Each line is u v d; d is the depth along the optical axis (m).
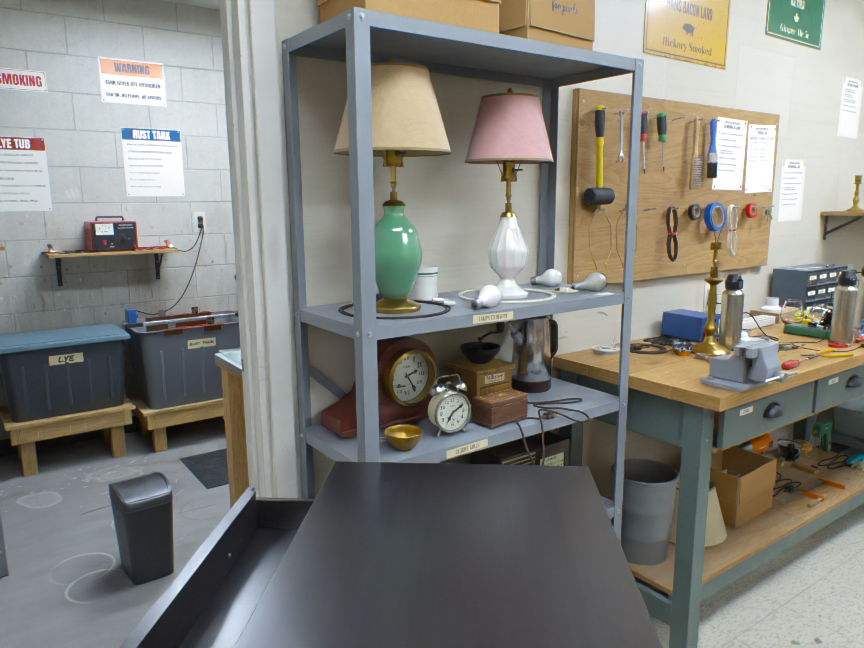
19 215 3.694
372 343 1.438
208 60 4.158
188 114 4.135
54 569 2.638
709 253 2.711
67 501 3.236
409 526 1.076
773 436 3.322
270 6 1.549
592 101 2.190
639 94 1.826
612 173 2.298
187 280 4.278
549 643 0.790
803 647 2.152
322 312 1.625
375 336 1.440
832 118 3.204
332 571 0.947
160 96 4.024
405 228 1.579
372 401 1.460
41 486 3.409
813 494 2.720
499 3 1.564
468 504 1.152
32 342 3.468
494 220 2.058
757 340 2.094
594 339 2.416
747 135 2.748
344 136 1.506
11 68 3.575
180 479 3.484
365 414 1.454
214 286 4.385
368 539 1.035
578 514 1.113
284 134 1.627
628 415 2.096
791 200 3.089
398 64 1.472
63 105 3.741
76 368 3.571
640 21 2.314
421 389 1.783
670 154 2.470
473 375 1.879
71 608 2.384
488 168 2.014
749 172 2.795
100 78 3.825
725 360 1.907
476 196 2.003
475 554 0.989
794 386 2.029
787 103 2.948
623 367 1.960
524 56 1.759
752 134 2.767
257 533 1.297
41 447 3.915
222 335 3.936
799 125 3.035
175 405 3.861
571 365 2.218
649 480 2.367
